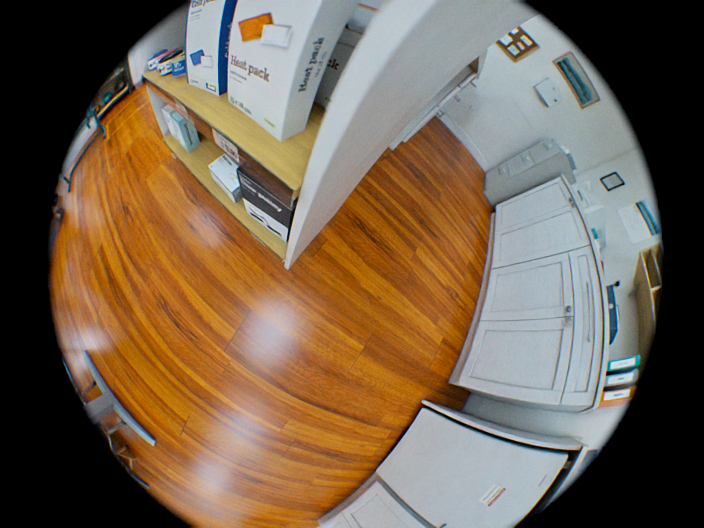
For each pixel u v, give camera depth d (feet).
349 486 1.518
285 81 0.316
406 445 1.843
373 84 0.206
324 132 0.333
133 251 1.102
